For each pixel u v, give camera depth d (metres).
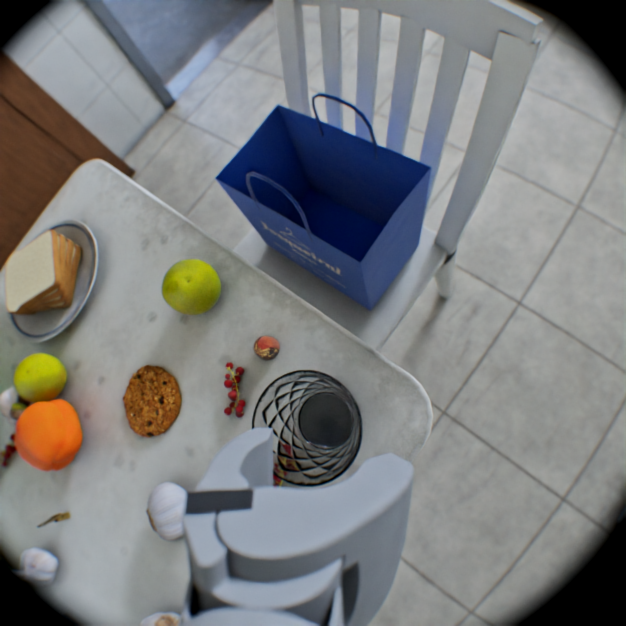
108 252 0.493
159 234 0.475
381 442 0.329
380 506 0.145
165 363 0.416
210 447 0.372
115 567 0.360
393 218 0.432
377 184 0.551
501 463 0.872
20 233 1.280
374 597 0.154
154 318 0.438
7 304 0.452
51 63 1.117
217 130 1.484
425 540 0.868
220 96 1.546
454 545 0.845
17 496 0.423
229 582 0.117
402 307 0.626
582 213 0.987
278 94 1.451
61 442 0.364
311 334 0.377
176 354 0.415
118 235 0.497
